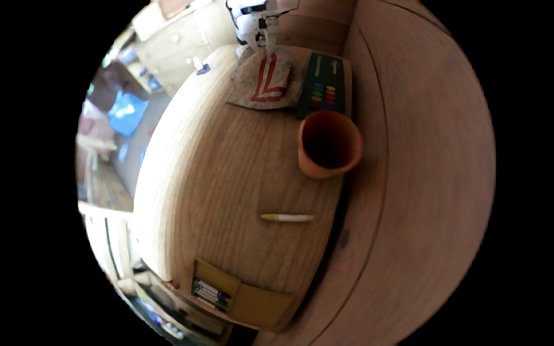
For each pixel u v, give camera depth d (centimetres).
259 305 15.8
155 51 33.2
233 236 20.3
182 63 50.1
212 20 30.6
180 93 29.0
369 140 20.5
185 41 34.3
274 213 21.4
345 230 20.0
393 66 12.6
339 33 51.2
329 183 22.7
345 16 37.3
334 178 22.9
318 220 21.1
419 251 5.1
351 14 34.3
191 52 42.8
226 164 23.4
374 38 17.6
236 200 21.9
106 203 29.5
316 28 52.8
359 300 7.9
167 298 38.8
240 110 26.4
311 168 16.0
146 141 87.2
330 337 5.7
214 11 26.6
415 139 9.3
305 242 20.2
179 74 59.9
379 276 7.8
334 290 13.5
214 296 15.5
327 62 28.9
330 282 15.9
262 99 23.8
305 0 33.4
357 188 21.0
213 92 28.1
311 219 20.1
